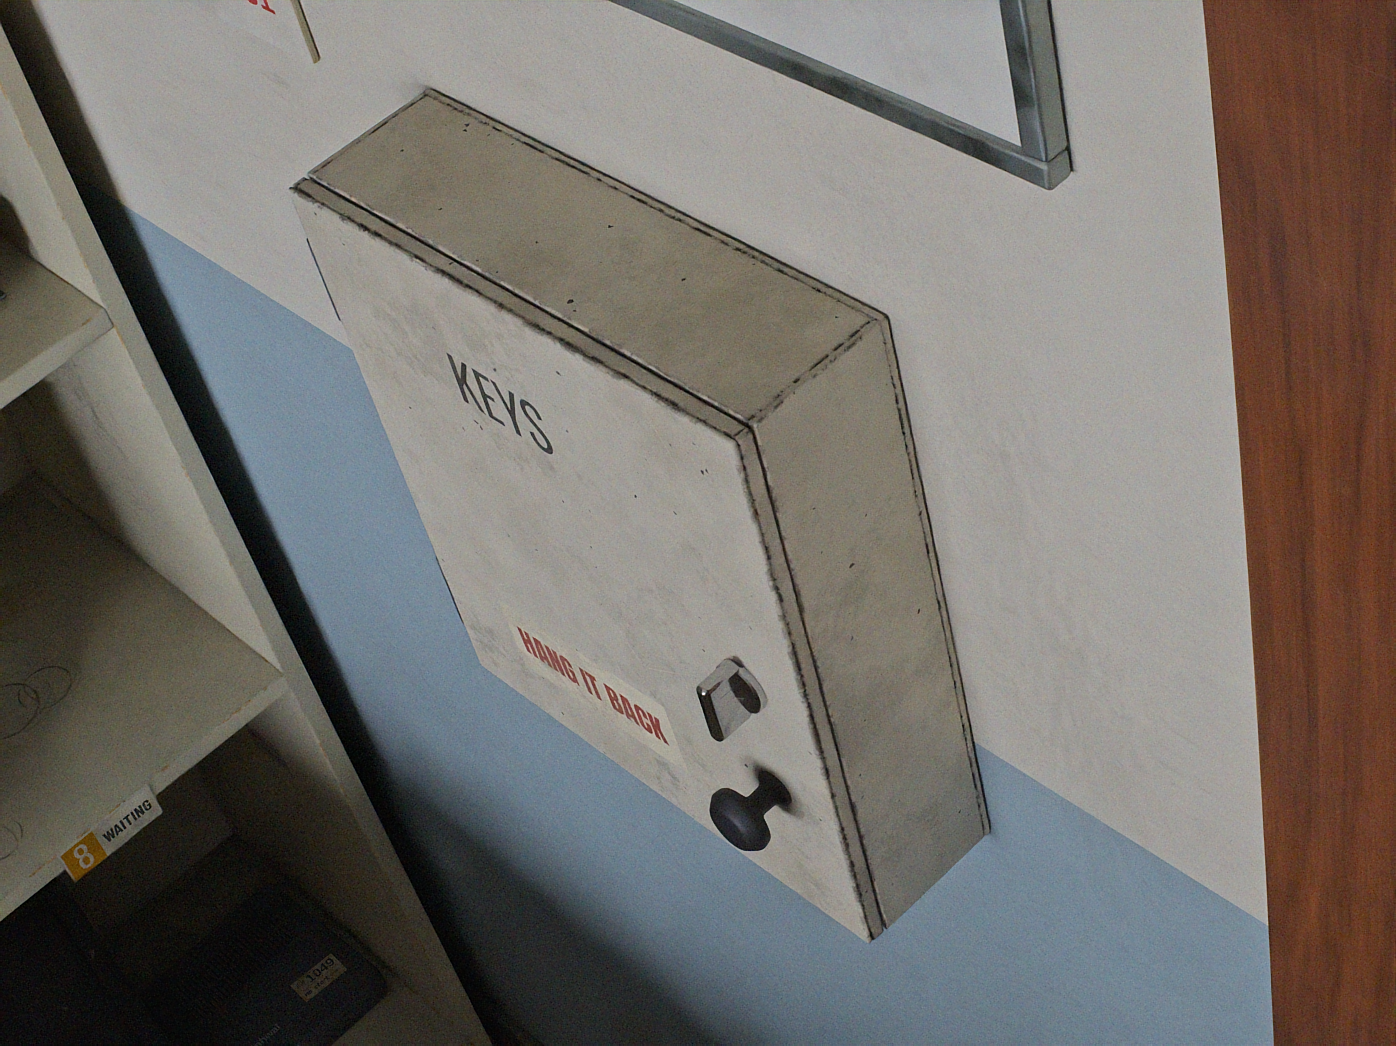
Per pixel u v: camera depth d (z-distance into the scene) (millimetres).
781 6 869
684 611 1077
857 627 1045
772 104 935
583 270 1028
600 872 1762
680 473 988
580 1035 2133
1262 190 728
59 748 1886
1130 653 992
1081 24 765
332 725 1955
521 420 1080
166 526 1884
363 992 2281
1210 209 775
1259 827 1000
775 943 1566
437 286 1056
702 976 1736
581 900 1848
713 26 905
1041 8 767
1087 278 851
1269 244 742
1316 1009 1032
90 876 2387
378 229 1081
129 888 2431
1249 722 955
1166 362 847
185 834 2454
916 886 1175
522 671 1303
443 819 2008
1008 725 1117
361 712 1989
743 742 1124
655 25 962
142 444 1782
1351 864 935
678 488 999
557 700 1289
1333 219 712
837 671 1049
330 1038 2272
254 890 2440
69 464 2009
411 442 1207
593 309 1008
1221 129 725
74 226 1585
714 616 1055
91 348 1723
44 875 1807
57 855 1808
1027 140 803
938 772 1143
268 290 1509
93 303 1637
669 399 961
